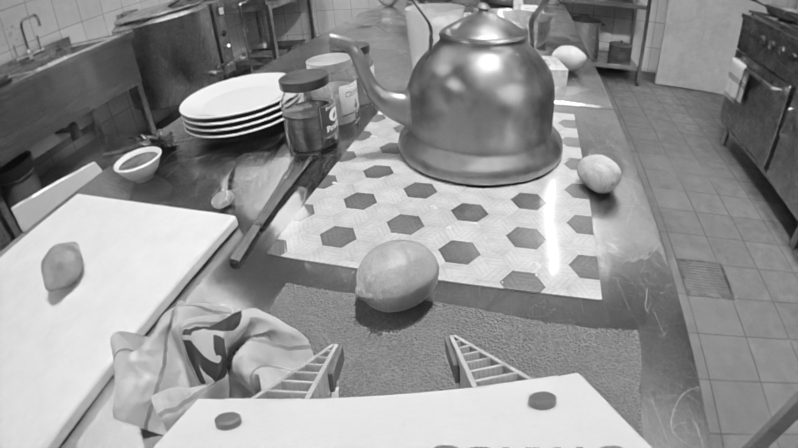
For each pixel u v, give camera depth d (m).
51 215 0.482
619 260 0.385
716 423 1.026
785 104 1.625
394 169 0.544
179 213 0.465
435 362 0.308
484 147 0.486
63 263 0.346
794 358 1.145
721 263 1.570
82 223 0.461
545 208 0.459
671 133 2.609
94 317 0.333
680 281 1.519
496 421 0.081
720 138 2.545
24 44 1.983
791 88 1.573
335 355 0.171
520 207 0.463
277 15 4.401
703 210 1.888
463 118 0.473
